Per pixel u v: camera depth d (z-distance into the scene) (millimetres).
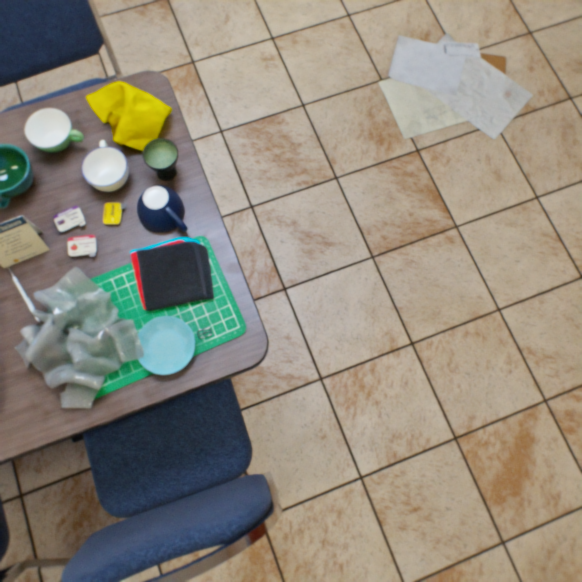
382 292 2014
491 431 1882
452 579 1747
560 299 2024
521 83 2290
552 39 2358
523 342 1973
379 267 2041
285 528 1777
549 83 2294
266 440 1854
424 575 1748
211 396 1427
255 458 1836
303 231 2074
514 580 1751
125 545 1033
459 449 1863
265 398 1893
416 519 1795
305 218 2090
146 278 1195
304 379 1916
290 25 2344
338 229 2080
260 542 1763
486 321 1993
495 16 2386
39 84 2228
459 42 2341
